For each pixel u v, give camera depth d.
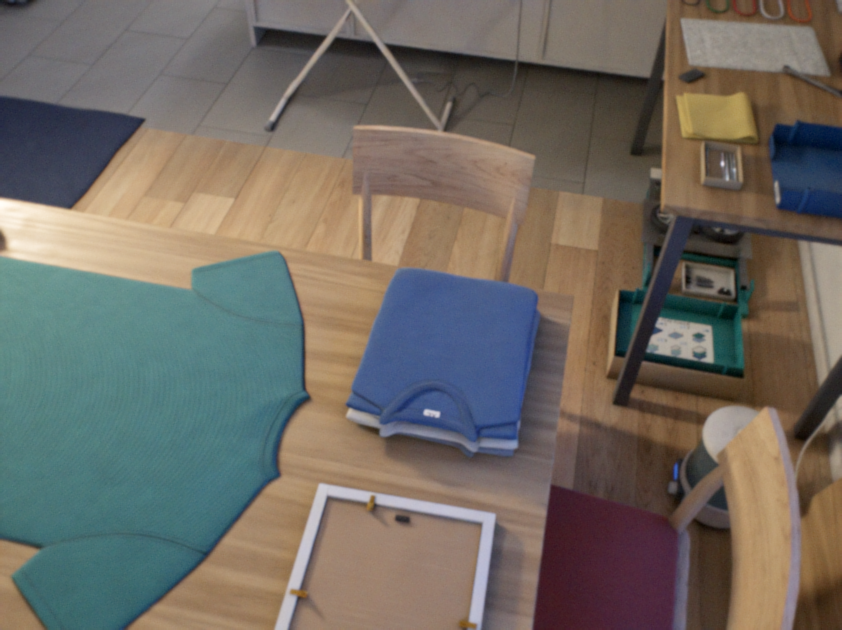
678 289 2.558
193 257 1.543
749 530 1.223
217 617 1.080
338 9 3.293
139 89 3.257
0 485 1.201
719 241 2.627
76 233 1.581
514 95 3.285
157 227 1.598
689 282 2.568
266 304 1.458
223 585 1.109
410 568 1.117
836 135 1.770
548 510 1.518
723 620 1.846
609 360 2.294
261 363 1.366
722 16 2.204
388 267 1.535
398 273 1.440
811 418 2.109
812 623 1.663
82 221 1.605
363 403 1.259
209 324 1.423
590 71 3.420
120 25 3.596
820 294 2.458
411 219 2.758
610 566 1.446
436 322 1.376
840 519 1.685
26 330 1.405
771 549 1.141
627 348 2.298
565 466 2.111
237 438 1.263
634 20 3.061
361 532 1.152
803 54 2.068
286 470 1.233
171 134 3.057
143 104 3.187
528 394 1.339
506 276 1.859
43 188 2.816
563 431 2.185
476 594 1.089
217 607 1.089
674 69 2.016
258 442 1.262
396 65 2.915
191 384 1.334
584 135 3.107
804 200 1.624
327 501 1.184
